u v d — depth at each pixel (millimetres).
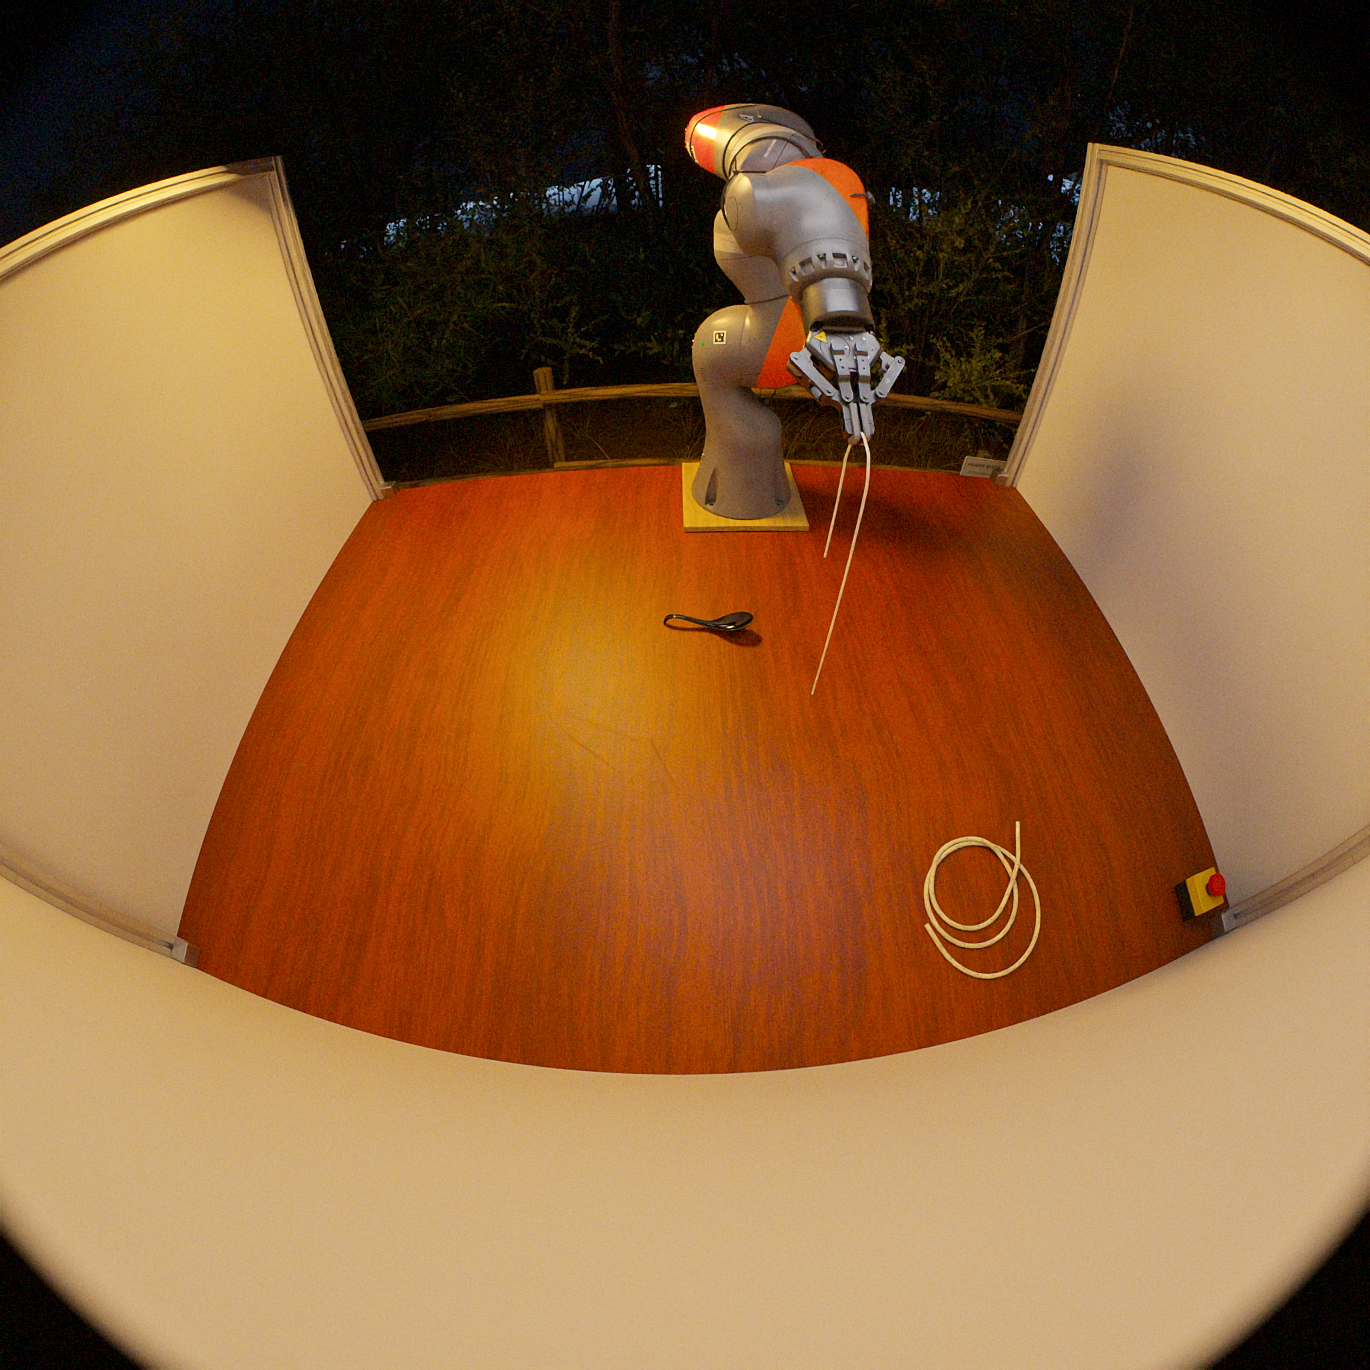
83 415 380
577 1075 462
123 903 454
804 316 456
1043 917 582
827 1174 134
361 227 2042
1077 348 882
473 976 581
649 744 805
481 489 1300
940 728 798
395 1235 64
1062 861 631
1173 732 727
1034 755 751
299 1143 101
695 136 556
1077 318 848
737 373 912
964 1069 296
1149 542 780
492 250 2390
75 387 348
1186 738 689
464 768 783
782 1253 75
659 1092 371
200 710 707
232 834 687
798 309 817
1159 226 488
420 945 603
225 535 765
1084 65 983
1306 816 375
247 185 542
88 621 452
